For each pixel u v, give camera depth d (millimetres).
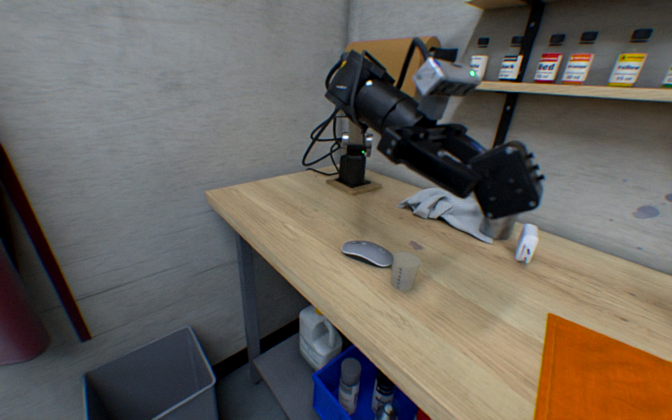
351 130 811
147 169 804
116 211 791
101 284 830
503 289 517
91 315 841
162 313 983
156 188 835
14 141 623
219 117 880
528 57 669
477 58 685
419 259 592
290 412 993
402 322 437
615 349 406
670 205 559
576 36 604
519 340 416
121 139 742
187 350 1034
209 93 839
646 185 577
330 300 474
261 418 1127
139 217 833
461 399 335
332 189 936
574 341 416
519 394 343
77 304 808
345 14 1037
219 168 935
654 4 517
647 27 529
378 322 435
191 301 1039
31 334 623
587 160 637
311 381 1097
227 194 862
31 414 830
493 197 283
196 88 812
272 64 929
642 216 592
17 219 668
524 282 538
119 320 898
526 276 555
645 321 460
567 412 326
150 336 984
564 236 703
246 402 1179
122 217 805
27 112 620
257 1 836
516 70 648
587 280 551
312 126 1115
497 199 274
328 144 1198
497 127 759
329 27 1014
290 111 1030
